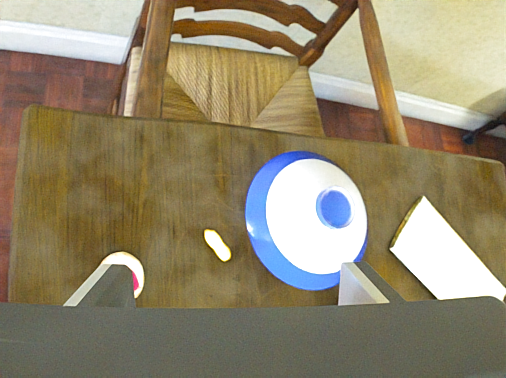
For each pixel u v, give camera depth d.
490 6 1.197
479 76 1.584
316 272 0.633
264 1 0.958
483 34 1.331
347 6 0.963
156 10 0.733
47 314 0.070
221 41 1.377
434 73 1.571
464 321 0.069
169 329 0.068
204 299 0.587
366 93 1.683
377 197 0.737
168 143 0.622
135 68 0.968
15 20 1.196
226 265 0.611
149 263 0.572
